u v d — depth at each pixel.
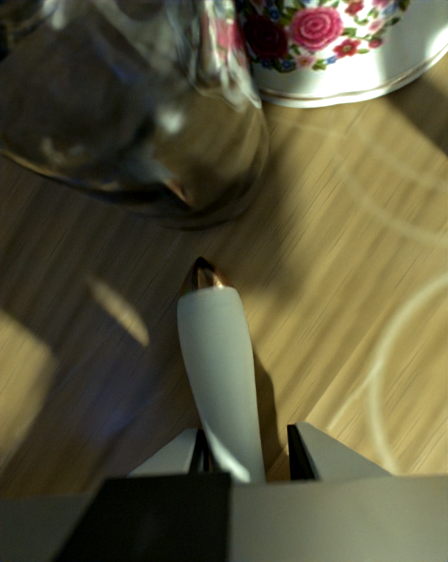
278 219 0.117
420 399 0.110
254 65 0.105
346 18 0.087
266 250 0.117
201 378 0.098
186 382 0.120
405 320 0.111
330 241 0.114
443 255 0.109
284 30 0.092
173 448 0.093
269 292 0.117
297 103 0.111
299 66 0.101
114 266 0.124
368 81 0.105
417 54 0.101
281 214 0.116
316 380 0.114
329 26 0.089
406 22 0.091
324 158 0.115
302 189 0.115
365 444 0.112
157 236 0.122
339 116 0.114
